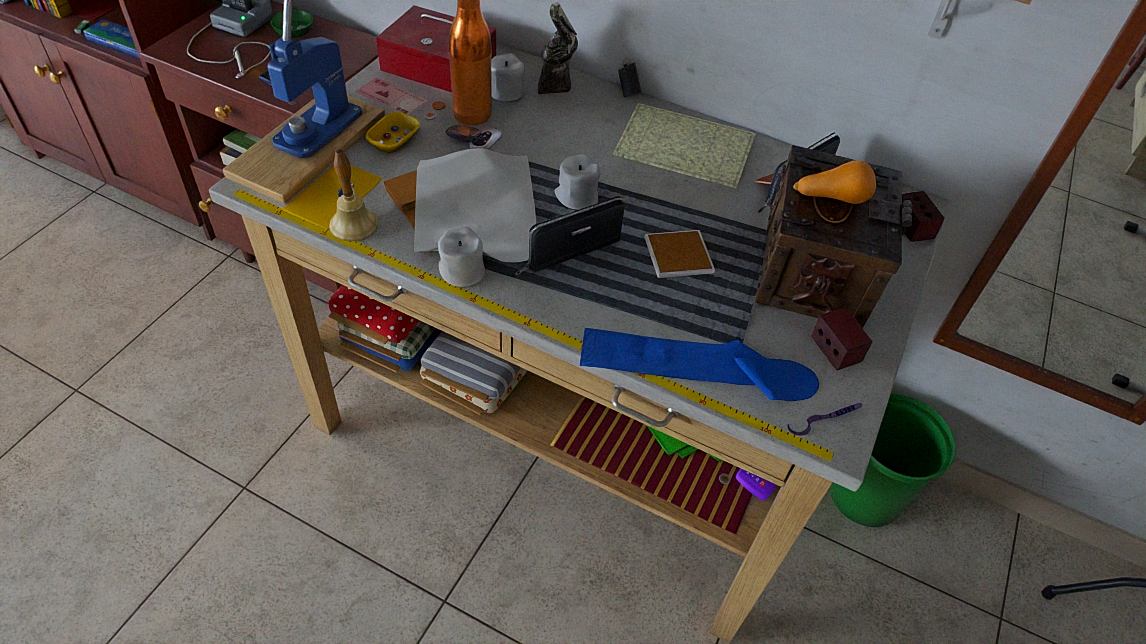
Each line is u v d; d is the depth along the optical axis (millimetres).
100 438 2008
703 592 1854
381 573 1835
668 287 1360
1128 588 1918
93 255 2404
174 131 2173
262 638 1723
